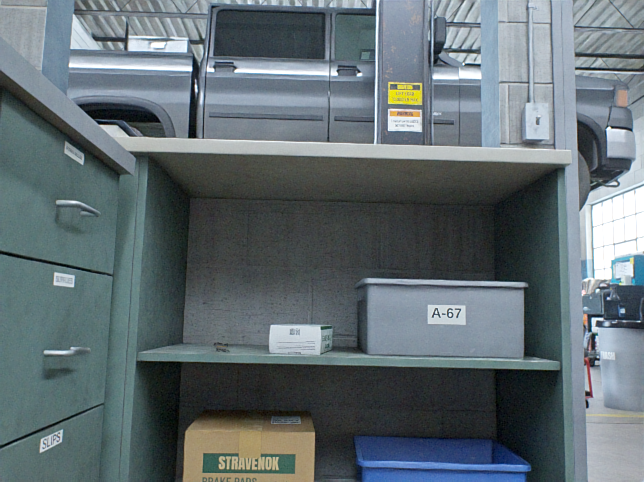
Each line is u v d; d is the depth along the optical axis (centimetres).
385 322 137.5
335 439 170.6
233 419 149.0
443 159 130.3
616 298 724.0
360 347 154.2
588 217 1076.6
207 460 133.2
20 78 76.5
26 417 85.5
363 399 172.2
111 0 750.0
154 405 142.6
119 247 129.2
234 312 174.6
